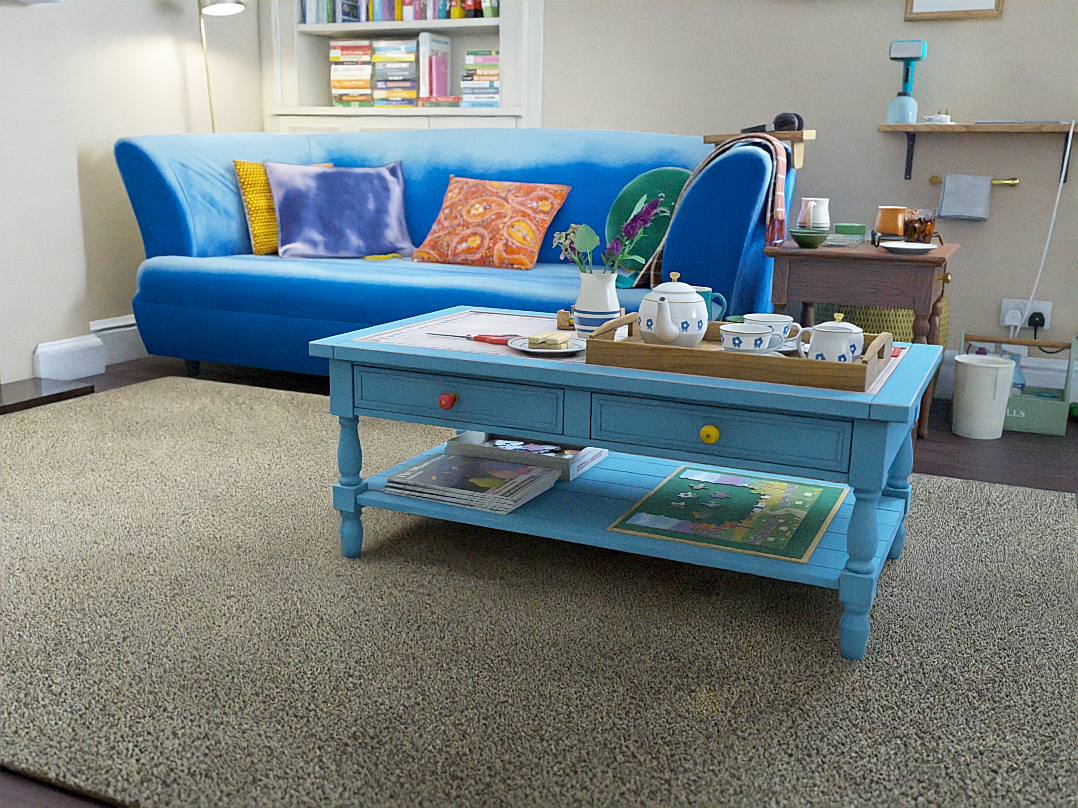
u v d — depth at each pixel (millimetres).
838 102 3731
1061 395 3459
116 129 4001
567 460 2213
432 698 1596
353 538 2128
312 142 4335
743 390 1701
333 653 1731
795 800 1362
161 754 1437
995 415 3203
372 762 1426
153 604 1911
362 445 2966
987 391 3180
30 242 3610
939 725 1550
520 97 4192
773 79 3806
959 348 3414
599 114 4098
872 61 3660
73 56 3794
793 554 1820
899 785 1404
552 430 1888
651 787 1385
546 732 1519
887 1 3604
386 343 2035
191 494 2515
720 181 2907
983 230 3621
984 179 3529
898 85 3641
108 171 3988
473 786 1381
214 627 1822
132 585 1993
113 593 1953
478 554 2183
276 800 1335
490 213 3802
